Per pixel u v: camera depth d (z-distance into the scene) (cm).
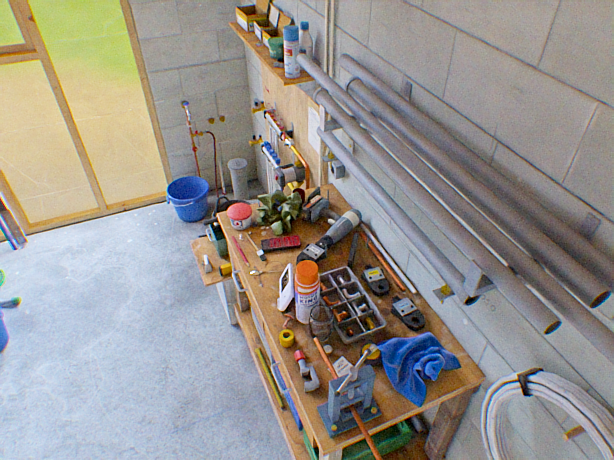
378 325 160.9
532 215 101.7
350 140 192.0
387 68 151.9
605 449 98.6
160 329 265.2
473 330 147.2
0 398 233.4
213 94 315.0
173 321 269.4
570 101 92.9
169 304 278.8
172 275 296.4
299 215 198.0
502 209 101.5
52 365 247.5
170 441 217.7
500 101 110.2
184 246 316.4
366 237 195.0
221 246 246.5
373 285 171.6
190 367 247.0
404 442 190.3
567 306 83.1
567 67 91.5
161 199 351.9
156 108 304.7
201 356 252.0
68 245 316.7
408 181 110.9
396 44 143.5
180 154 332.8
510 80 105.6
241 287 232.7
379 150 120.8
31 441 217.4
